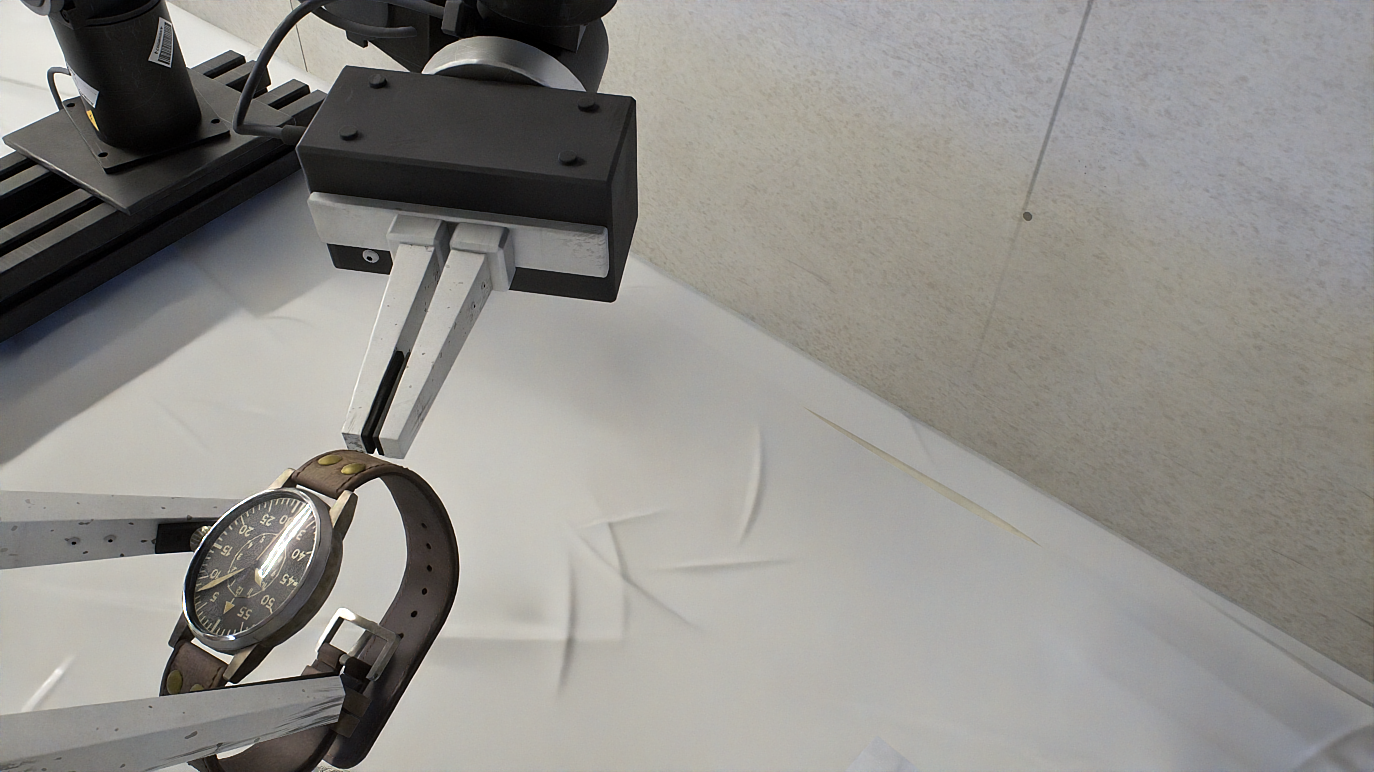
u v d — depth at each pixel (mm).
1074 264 932
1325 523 895
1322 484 878
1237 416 900
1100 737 470
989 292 1012
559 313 658
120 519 258
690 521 548
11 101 808
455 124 348
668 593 517
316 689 240
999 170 934
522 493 558
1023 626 507
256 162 712
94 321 639
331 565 247
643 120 1227
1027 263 965
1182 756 462
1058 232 926
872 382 1192
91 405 591
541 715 470
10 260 599
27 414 585
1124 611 515
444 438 583
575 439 585
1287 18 717
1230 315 856
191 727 222
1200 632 510
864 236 1085
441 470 567
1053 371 1009
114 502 262
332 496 260
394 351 316
